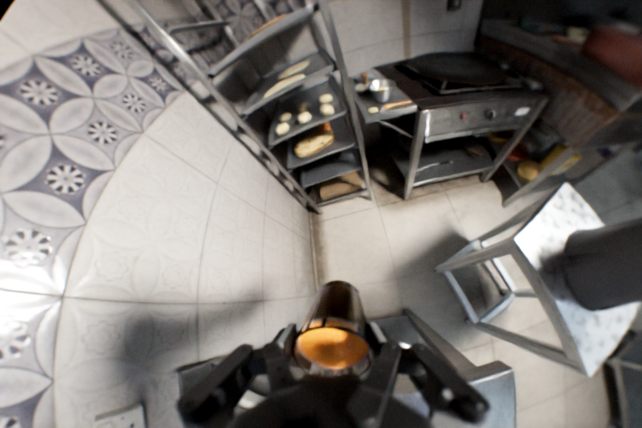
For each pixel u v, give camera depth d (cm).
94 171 13.8
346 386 5.6
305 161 78.0
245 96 72.3
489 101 36.4
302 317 87.7
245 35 46.2
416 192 112.4
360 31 51.7
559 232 19.9
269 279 69.2
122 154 19.2
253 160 74.9
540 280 20.3
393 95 52.7
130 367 13.8
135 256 21.7
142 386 14.1
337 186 124.5
